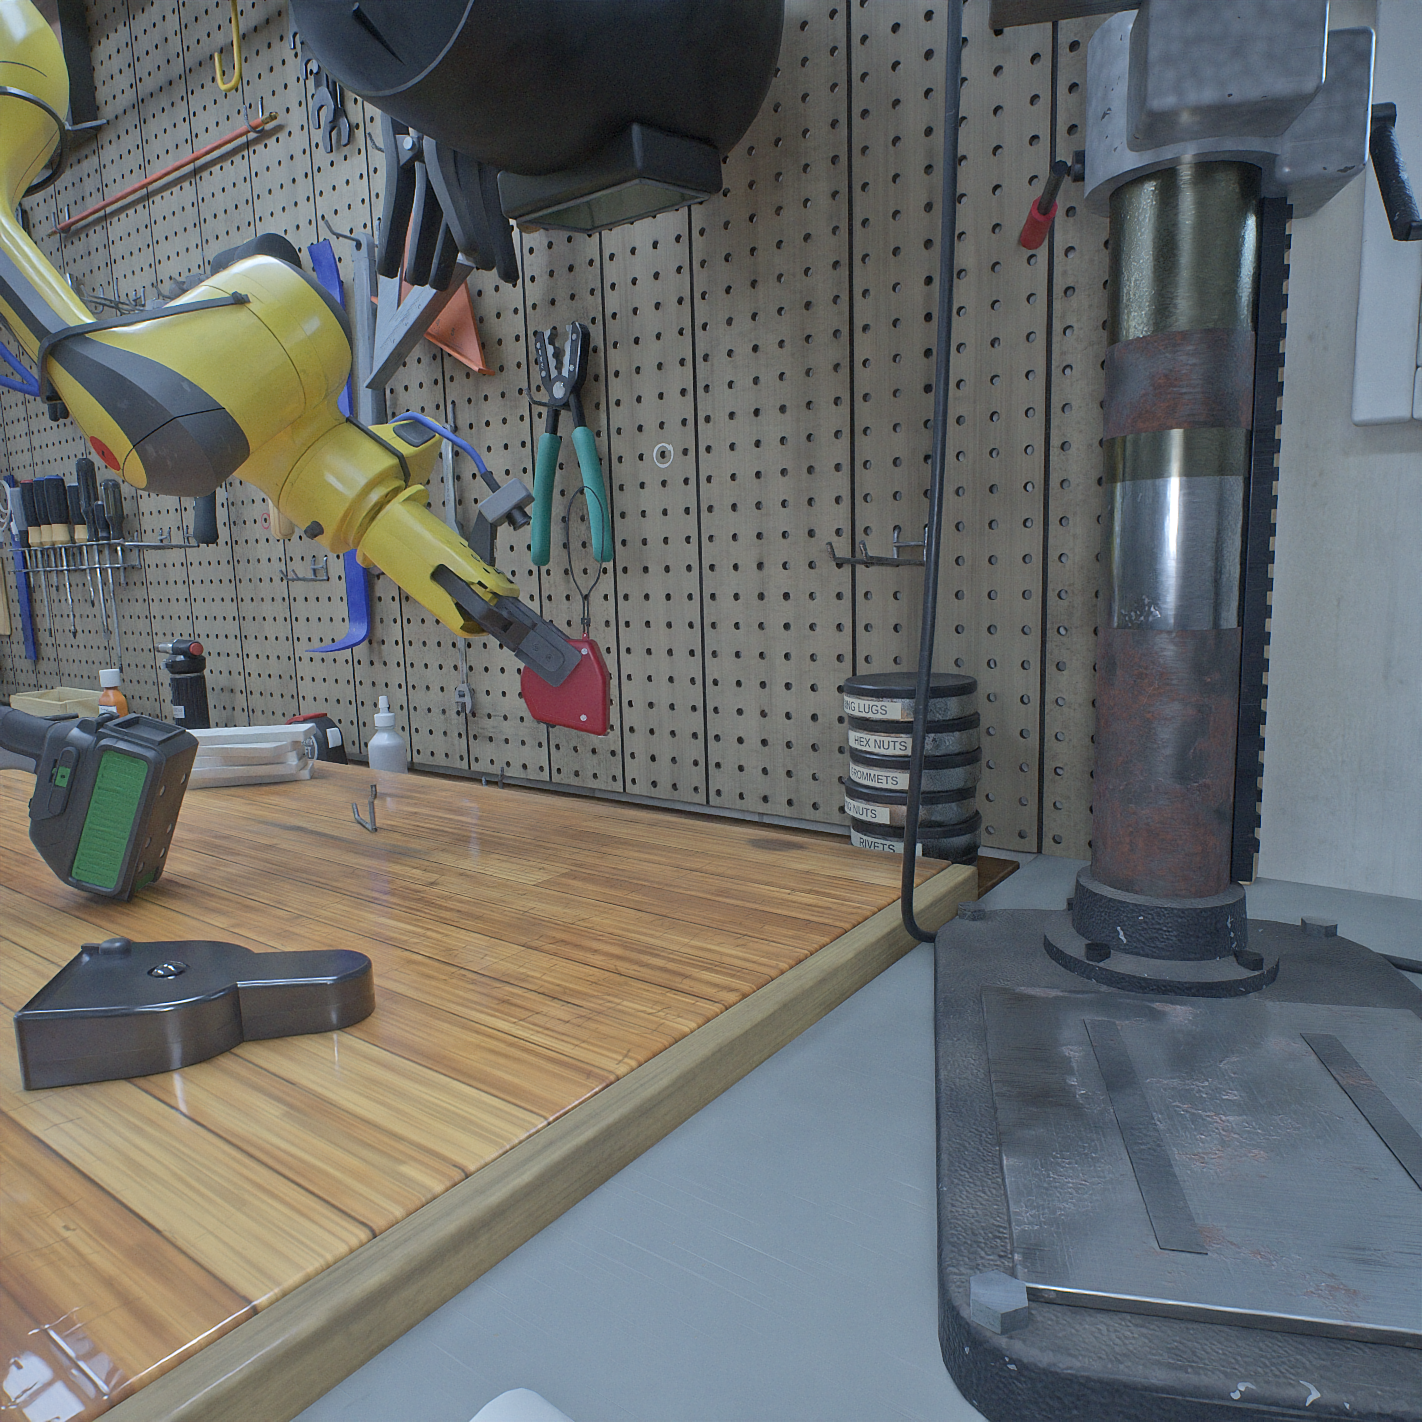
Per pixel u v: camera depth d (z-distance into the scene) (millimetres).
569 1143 352
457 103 582
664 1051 417
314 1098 385
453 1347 286
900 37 717
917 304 736
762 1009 453
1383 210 574
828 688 825
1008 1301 254
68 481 1611
